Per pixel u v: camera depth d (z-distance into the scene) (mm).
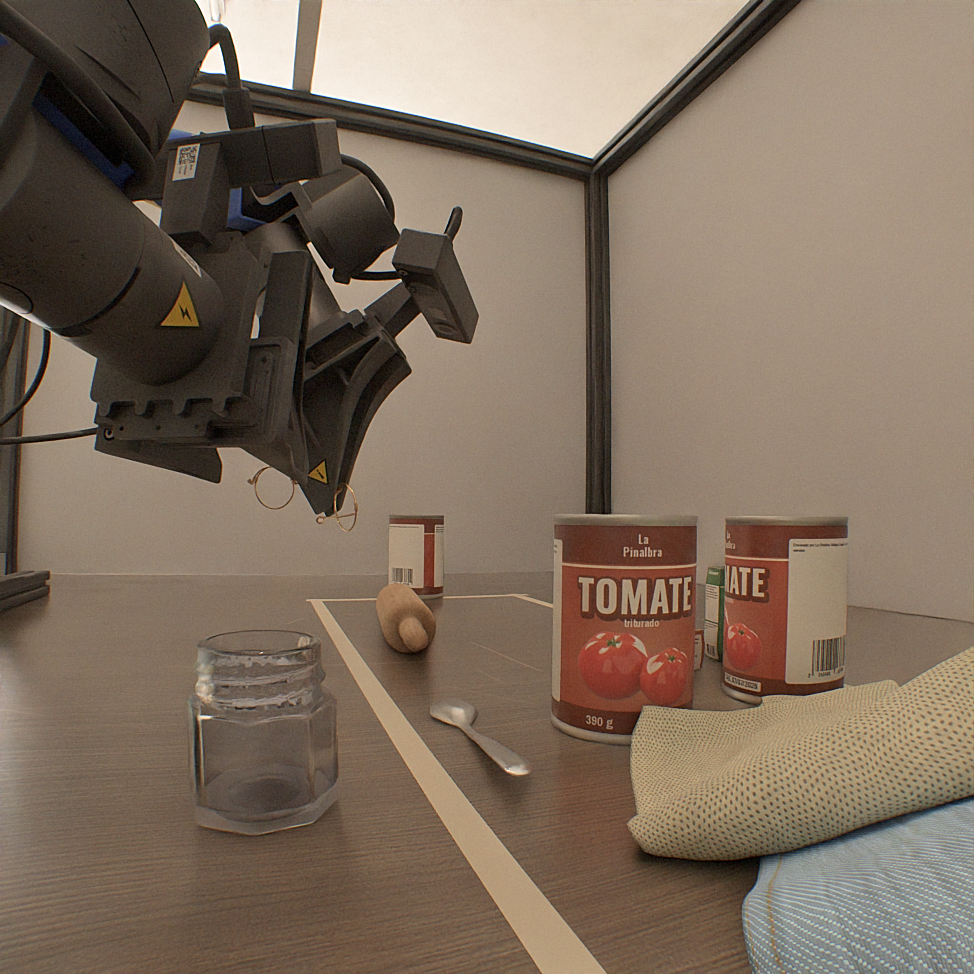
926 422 630
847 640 508
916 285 639
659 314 1113
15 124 149
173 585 831
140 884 152
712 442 974
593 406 1258
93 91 157
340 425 387
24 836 172
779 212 833
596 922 146
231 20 1973
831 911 103
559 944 137
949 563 600
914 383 643
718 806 166
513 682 391
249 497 1028
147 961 125
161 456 290
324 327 380
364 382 394
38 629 478
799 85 788
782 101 819
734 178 919
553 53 2174
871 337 696
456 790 227
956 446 597
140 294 198
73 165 161
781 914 107
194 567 987
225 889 153
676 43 2095
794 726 207
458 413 1180
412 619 454
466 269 1197
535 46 2138
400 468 1133
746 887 159
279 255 279
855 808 148
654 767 243
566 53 2173
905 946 93
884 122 669
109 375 249
